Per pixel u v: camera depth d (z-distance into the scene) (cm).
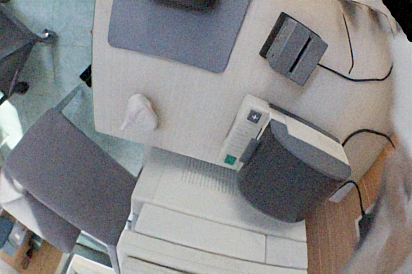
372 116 27.5
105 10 27.0
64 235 143.3
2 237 208.1
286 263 41.7
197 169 54.4
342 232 41.0
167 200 47.5
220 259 40.8
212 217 46.7
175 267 39.1
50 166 93.9
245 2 22.4
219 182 53.4
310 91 29.7
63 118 107.1
